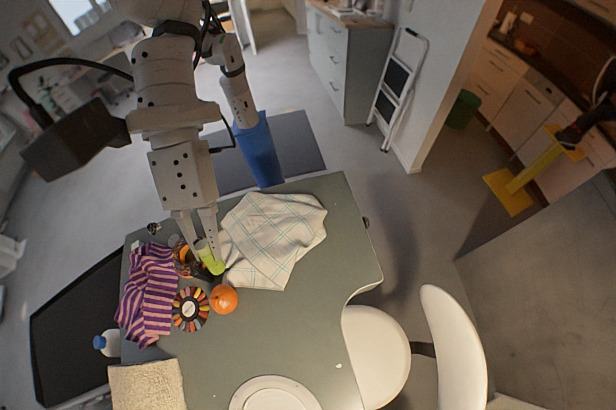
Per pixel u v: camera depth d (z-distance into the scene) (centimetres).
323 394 33.3
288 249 40.5
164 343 35.5
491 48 124.7
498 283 89.3
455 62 70.4
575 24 67.4
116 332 41.9
